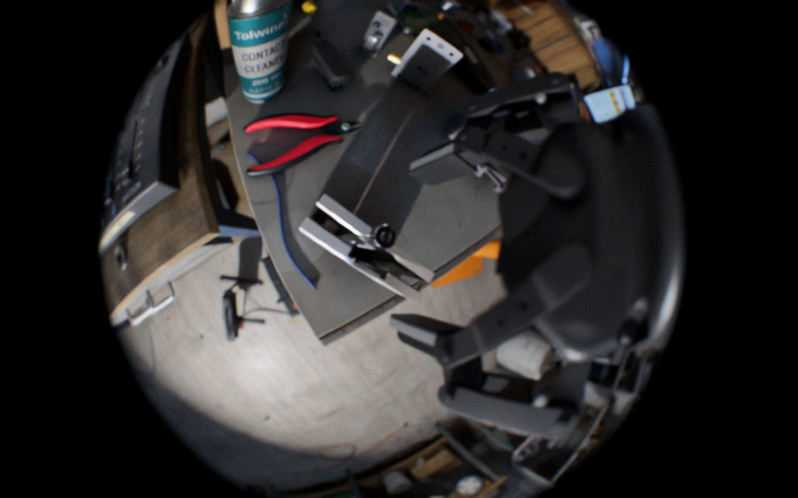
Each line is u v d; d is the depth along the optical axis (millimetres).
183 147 138
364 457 1033
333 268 222
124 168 60
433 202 274
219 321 738
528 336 1386
